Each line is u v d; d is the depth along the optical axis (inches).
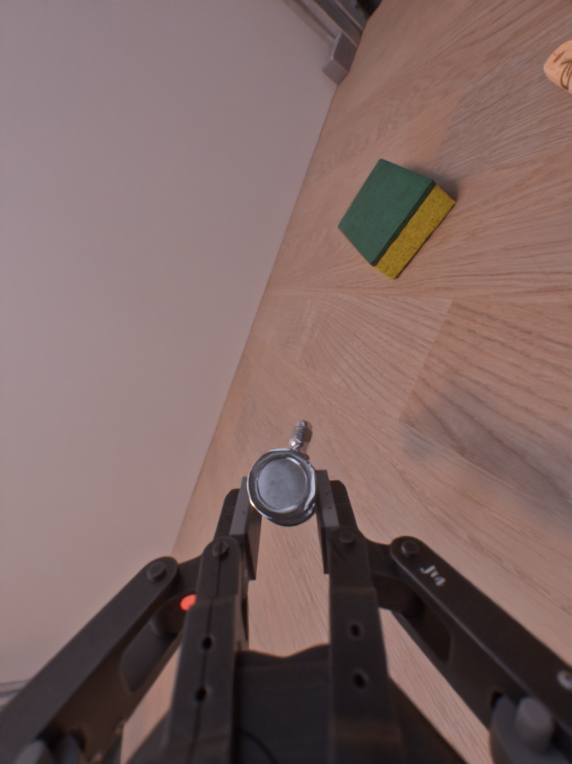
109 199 18.51
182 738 2.10
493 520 6.09
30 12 15.17
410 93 12.88
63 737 2.51
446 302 8.47
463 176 9.12
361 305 11.96
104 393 21.60
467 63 10.27
